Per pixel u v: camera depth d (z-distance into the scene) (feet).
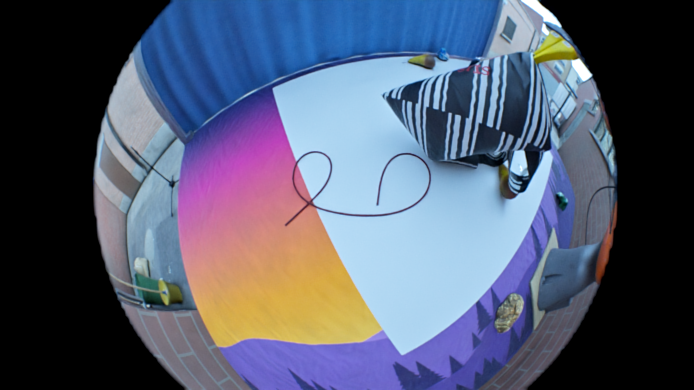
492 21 1.206
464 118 0.657
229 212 1.023
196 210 1.009
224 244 0.927
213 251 0.895
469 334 0.666
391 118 1.352
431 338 0.703
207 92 1.155
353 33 1.500
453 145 0.798
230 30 0.712
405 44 1.896
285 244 0.962
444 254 0.938
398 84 1.575
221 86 1.224
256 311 0.762
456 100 0.640
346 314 0.805
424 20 1.447
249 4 0.548
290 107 1.413
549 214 0.999
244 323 0.703
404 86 0.879
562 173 1.293
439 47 2.052
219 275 0.828
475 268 0.883
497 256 0.899
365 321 0.786
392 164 1.177
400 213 1.045
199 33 0.440
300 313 0.793
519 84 0.340
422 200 1.078
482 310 0.740
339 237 0.986
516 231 0.963
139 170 3.297
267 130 1.310
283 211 1.042
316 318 0.786
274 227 1.000
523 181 0.702
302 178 1.132
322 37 1.408
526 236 0.936
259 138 1.277
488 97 0.505
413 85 0.822
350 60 1.807
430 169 1.169
